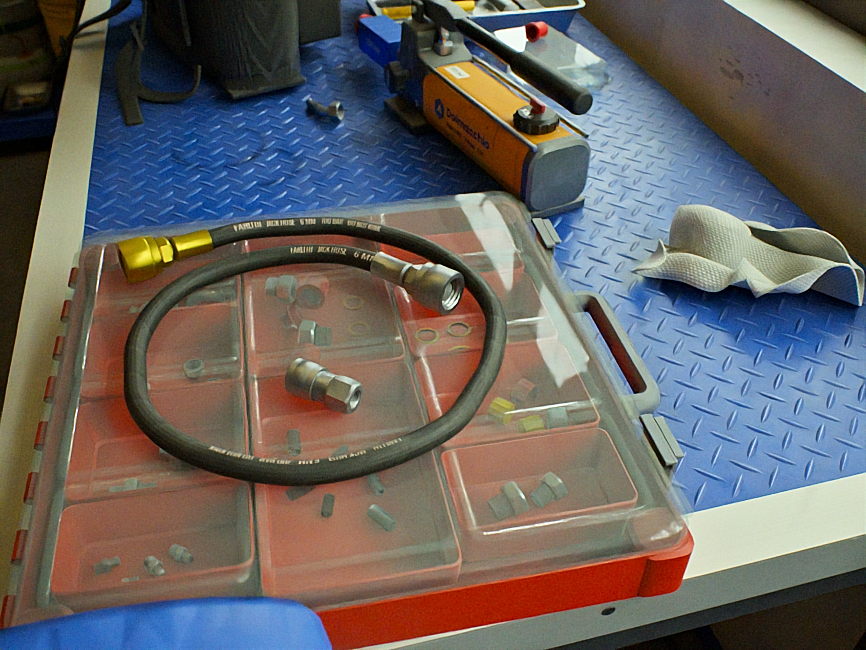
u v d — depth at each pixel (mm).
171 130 1030
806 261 756
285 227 717
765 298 777
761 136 1017
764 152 1017
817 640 1062
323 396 560
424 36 978
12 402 662
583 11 1447
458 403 553
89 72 1164
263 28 1076
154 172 949
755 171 963
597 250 835
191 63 1135
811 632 1072
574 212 890
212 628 357
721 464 621
